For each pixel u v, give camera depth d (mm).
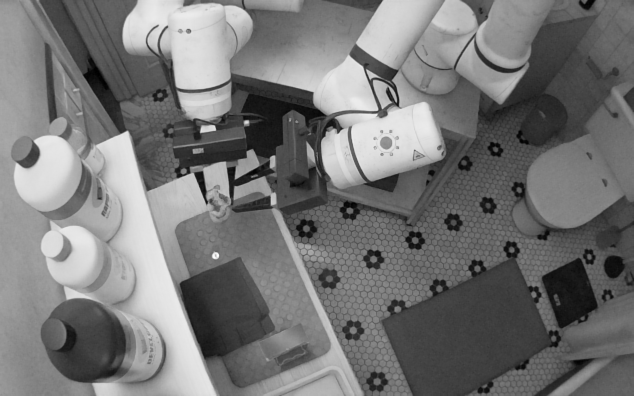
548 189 1728
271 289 1124
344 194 2028
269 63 1382
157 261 587
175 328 556
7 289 417
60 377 457
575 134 2205
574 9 1636
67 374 359
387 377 1875
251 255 1154
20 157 392
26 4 711
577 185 1741
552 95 2270
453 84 1336
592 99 1964
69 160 444
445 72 1277
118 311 442
